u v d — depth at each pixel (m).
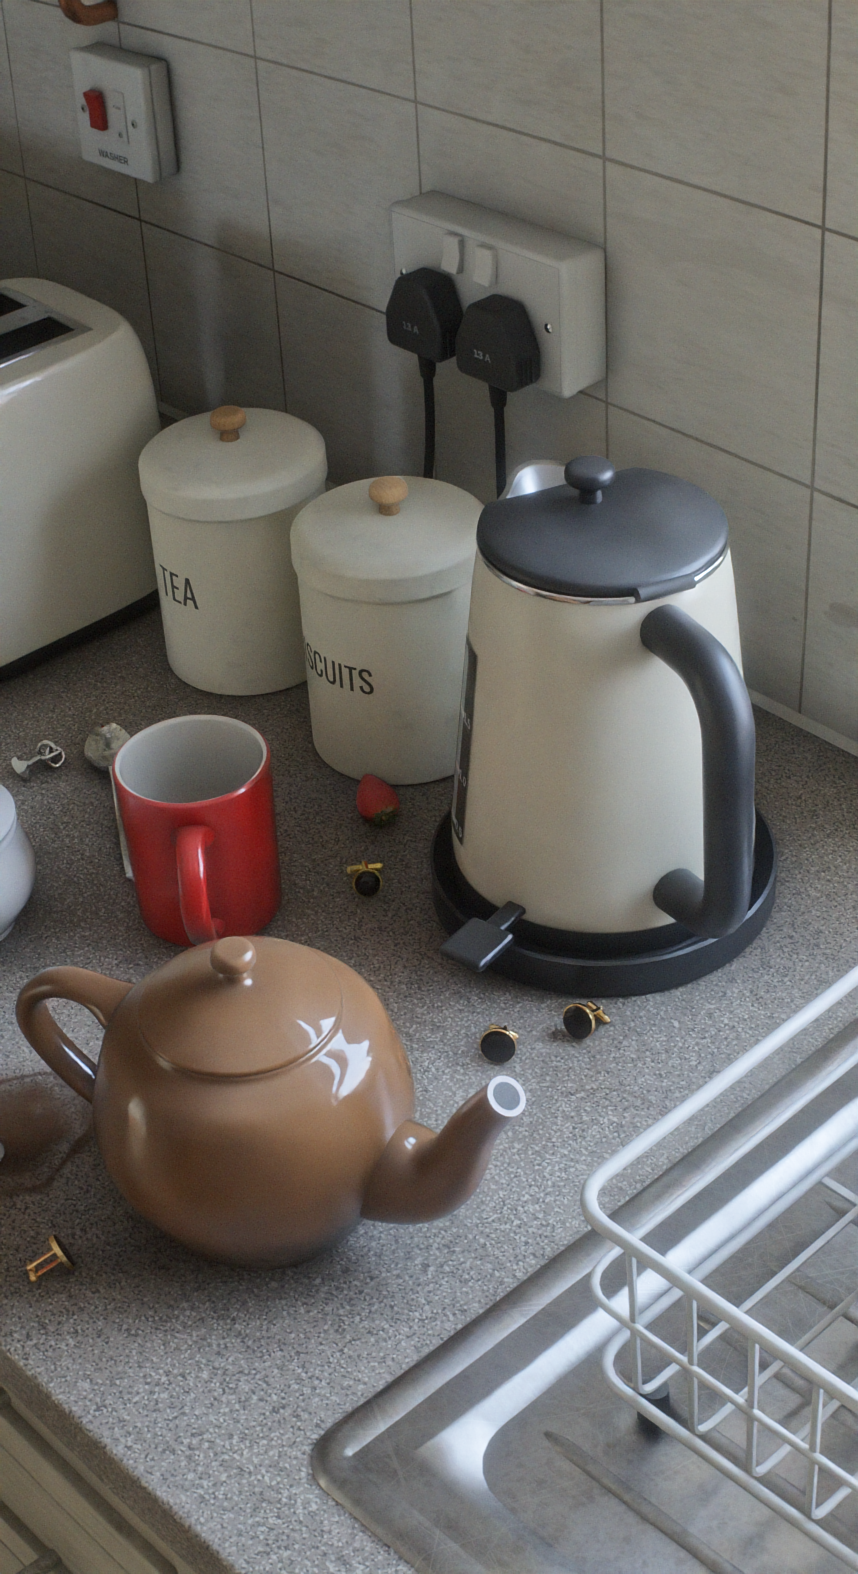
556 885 1.051
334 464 1.482
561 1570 0.807
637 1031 1.051
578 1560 0.817
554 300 1.190
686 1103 0.838
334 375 1.435
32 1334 0.915
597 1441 0.863
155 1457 0.861
